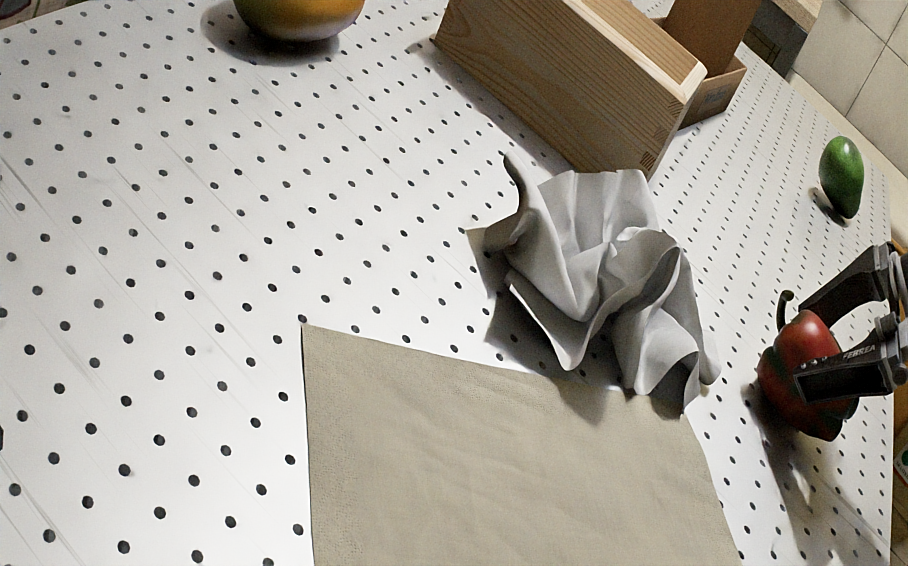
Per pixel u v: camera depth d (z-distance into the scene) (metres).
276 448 0.436
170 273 0.478
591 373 0.605
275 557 0.395
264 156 0.590
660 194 0.853
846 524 0.634
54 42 0.560
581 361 0.608
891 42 1.983
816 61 2.098
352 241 0.575
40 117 0.506
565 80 0.777
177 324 0.457
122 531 0.364
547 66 0.781
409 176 0.658
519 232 0.616
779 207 0.998
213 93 0.609
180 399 0.427
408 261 0.589
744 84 1.263
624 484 0.543
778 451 0.654
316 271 0.539
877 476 0.706
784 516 0.603
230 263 0.507
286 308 0.505
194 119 0.579
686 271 0.657
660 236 0.579
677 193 0.875
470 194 0.682
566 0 0.755
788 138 1.200
